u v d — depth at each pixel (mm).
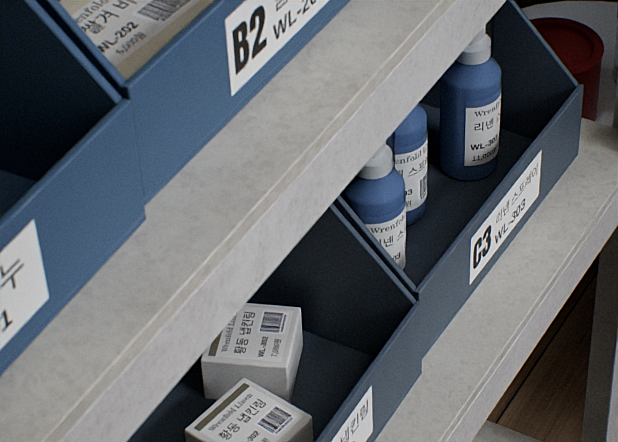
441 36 842
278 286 1097
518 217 1166
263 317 1074
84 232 677
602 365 1420
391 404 1053
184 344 707
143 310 680
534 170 1163
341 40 807
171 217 720
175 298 687
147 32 754
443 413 1062
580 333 1748
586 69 1601
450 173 1213
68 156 654
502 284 1144
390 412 1056
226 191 731
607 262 1347
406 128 1125
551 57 1192
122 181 691
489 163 1208
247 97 772
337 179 788
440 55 848
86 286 691
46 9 680
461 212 1191
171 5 769
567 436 1650
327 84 783
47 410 643
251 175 738
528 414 1671
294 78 787
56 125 704
